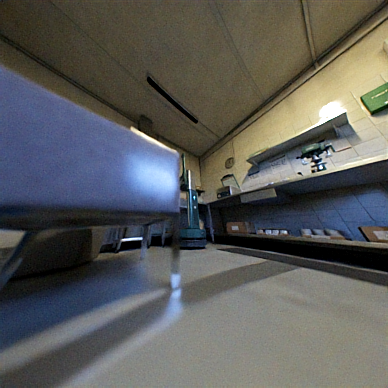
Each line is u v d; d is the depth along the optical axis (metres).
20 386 0.251
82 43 2.003
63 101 0.486
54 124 0.441
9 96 0.418
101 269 0.863
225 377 0.226
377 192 1.556
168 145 3.400
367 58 1.884
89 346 0.291
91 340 0.304
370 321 0.422
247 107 2.733
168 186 0.597
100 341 0.297
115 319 0.352
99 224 0.898
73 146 0.442
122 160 0.511
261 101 2.663
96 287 0.576
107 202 0.435
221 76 2.246
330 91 2.026
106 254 1.549
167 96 2.390
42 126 0.424
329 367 0.265
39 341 0.337
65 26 1.906
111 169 0.476
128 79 2.274
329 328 0.361
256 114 2.802
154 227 2.384
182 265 0.782
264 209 2.233
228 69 2.182
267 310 0.389
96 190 0.430
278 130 2.373
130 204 0.471
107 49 2.017
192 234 1.489
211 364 0.241
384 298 0.603
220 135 3.335
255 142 2.648
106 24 1.848
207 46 1.966
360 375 0.264
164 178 0.598
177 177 0.656
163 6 1.723
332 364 0.272
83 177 0.424
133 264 0.891
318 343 0.309
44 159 0.397
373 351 0.319
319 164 1.528
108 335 0.308
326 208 1.750
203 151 3.899
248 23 1.853
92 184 0.430
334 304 0.483
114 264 0.958
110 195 0.445
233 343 0.278
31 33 2.004
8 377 0.270
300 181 1.478
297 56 2.180
